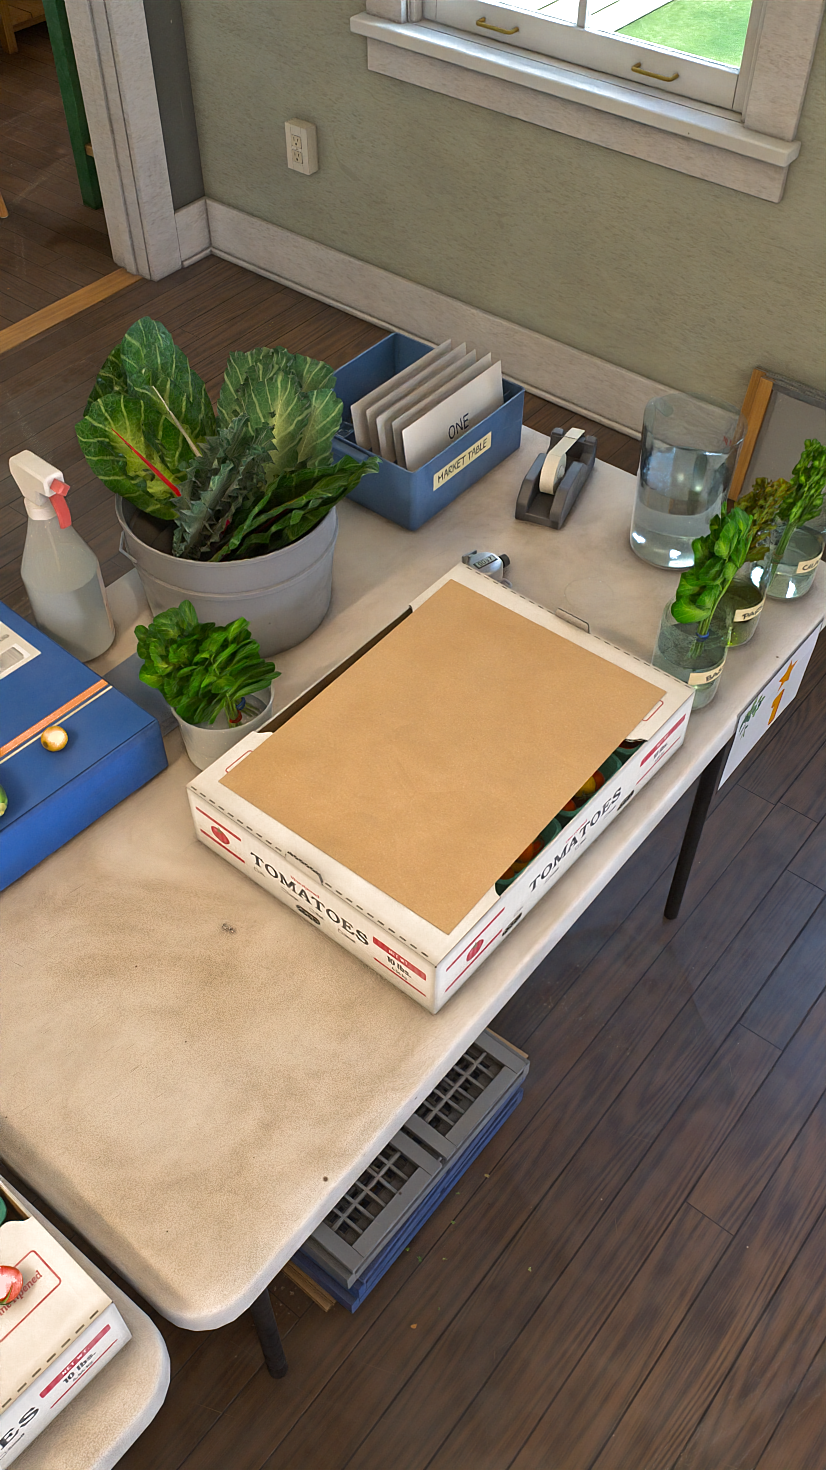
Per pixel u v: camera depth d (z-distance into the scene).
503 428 1.766
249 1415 1.653
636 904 2.189
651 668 1.409
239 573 1.419
